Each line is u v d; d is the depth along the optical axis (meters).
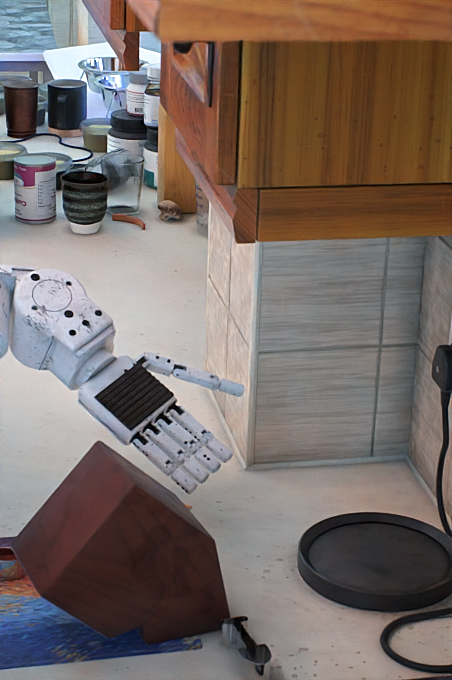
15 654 1.493
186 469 1.693
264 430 1.863
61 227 2.722
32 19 4.938
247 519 1.761
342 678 1.475
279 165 1.363
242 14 0.582
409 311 1.840
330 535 1.700
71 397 2.055
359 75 1.346
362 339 1.842
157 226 2.744
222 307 1.978
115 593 1.473
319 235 1.396
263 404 1.849
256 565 1.666
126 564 1.466
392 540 1.694
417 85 1.360
